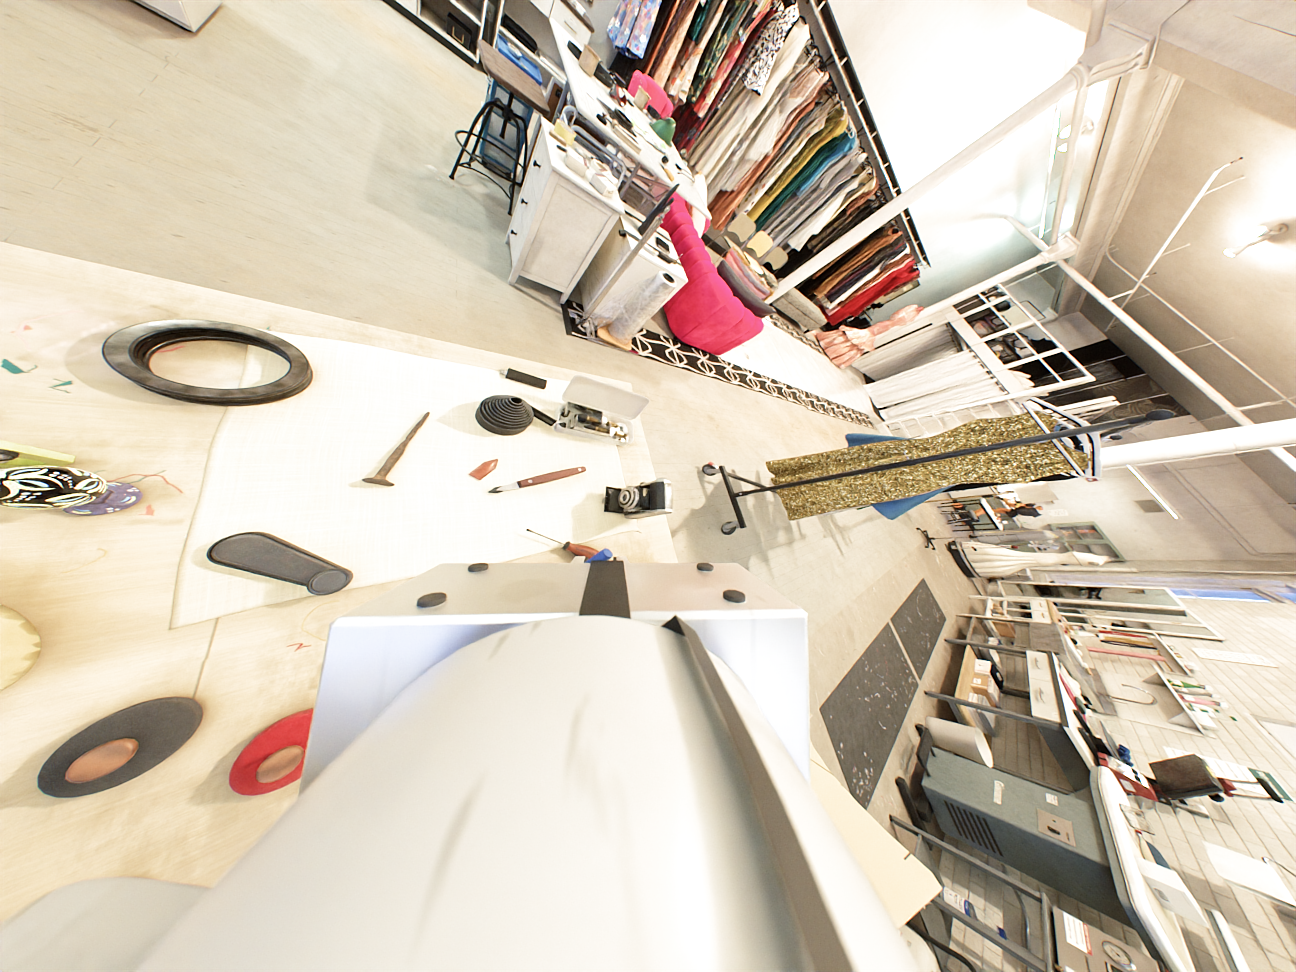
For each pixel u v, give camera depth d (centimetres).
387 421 41.4
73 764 19.4
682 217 274.2
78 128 101.3
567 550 48.2
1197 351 491.7
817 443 394.2
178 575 26.6
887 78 366.6
